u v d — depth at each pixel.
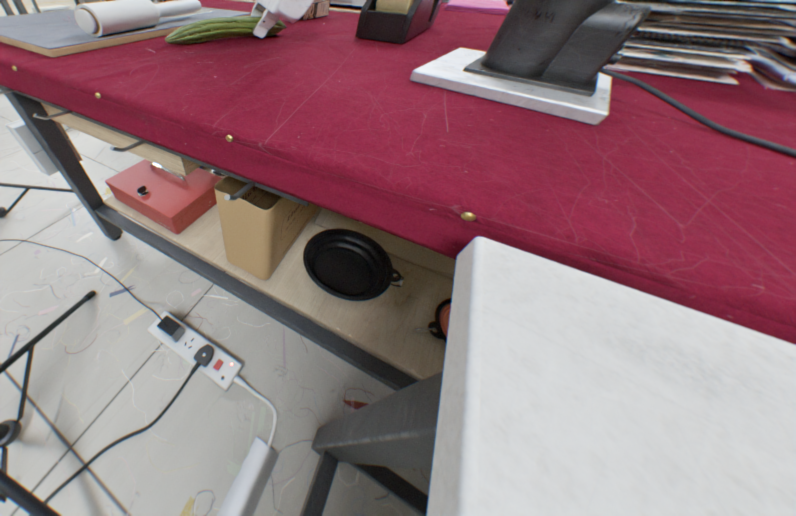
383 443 0.223
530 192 0.157
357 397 0.603
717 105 0.266
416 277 0.628
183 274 0.832
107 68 0.319
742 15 0.283
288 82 0.294
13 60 0.337
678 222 0.140
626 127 0.225
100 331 0.700
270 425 0.564
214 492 0.491
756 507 0.068
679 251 0.126
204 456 0.526
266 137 0.201
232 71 0.319
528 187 0.161
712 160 0.188
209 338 0.691
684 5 0.297
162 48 0.396
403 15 0.416
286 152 0.190
